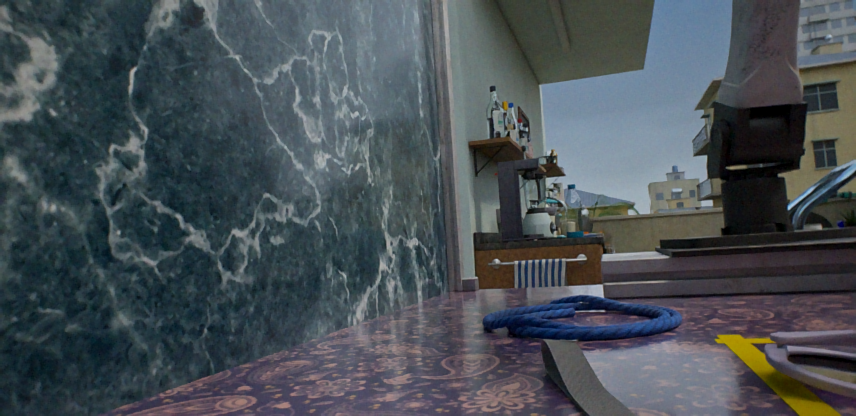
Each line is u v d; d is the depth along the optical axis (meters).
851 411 0.188
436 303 0.635
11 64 0.218
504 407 0.219
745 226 0.576
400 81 0.658
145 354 0.269
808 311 0.404
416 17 0.739
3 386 0.206
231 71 0.352
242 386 0.281
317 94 0.459
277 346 0.376
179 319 0.293
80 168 0.244
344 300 0.476
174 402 0.256
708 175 0.620
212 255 0.322
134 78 0.277
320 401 0.244
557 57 5.245
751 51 0.540
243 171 0.356
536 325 0.369
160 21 0.297
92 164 0.250
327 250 0.455
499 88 3.794
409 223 0.649
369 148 0.554
